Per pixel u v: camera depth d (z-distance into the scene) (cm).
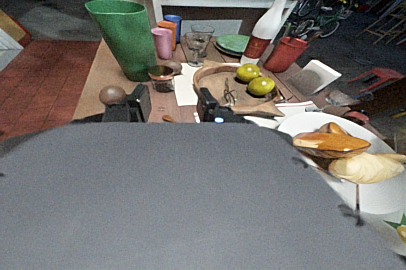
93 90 41.1
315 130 35.7
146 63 39.4
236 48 63.6
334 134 27.7
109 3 32.1
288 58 51.1
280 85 52.9
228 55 63.5
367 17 504.6
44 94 128.9
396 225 27.0
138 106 8.8
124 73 43.9
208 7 115.0
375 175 23.7
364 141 23.6
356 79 208.5
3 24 151.9
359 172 22.6
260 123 39.8
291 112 44.0
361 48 294.8
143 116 9.5
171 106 40.5
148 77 44.4
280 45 49.3
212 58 60.2
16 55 160.0
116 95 35.3
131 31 30.4
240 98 44.1
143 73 42.1
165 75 36.7
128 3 32.7
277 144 5.2
